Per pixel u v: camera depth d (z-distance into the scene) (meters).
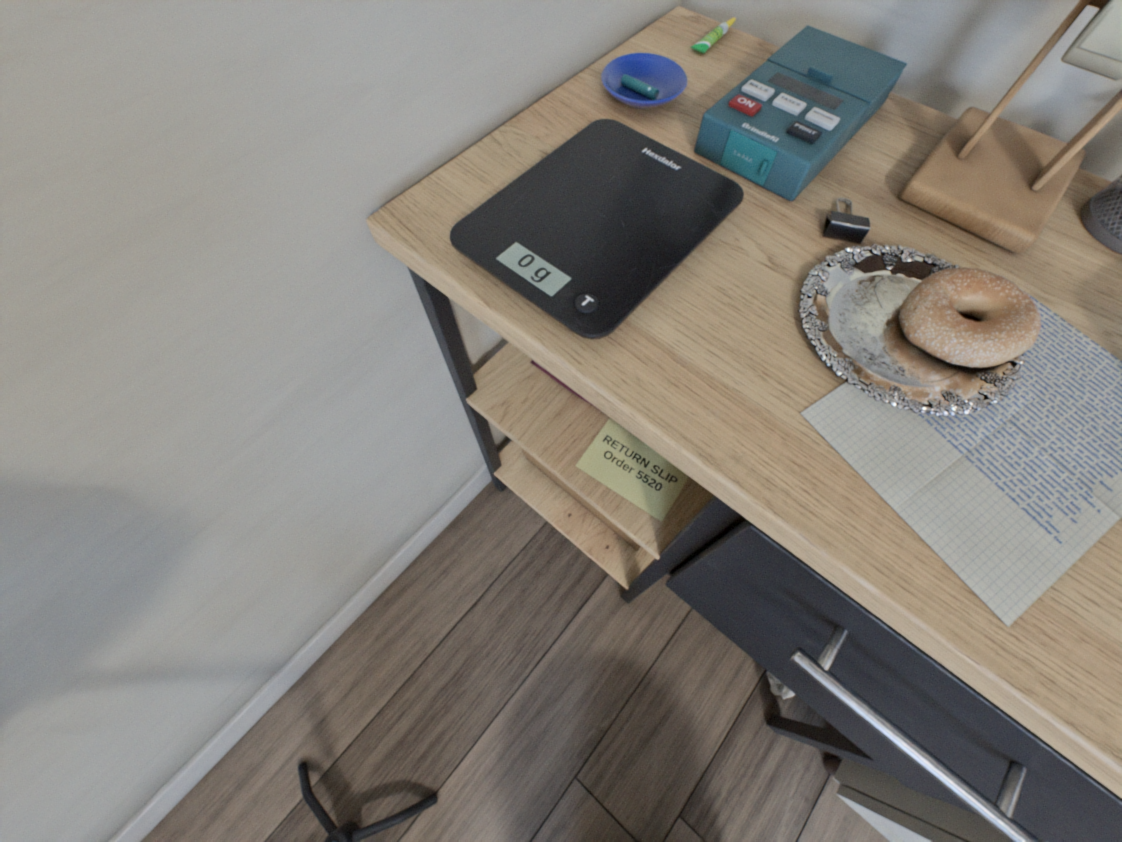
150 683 0.631
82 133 0.279
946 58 0.506
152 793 0.812
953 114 0.533
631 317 0.385
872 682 0.392
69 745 0.582
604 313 0.364
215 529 0.555
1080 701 0.267
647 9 0.596
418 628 1.015
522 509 1.129
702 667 0.983
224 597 0.644
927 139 0.485
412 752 0.918
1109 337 0.377
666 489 0.663
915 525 0.309
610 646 1.000
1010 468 0.327
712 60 0.548
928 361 0.364
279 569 0.705
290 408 0.533
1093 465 0.328
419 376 0.688
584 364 0.365
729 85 0.527
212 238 0.367
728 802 0.884
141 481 0.444
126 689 0.601
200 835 0.863
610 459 0.682
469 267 0.408
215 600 0.633
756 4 0.584
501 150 0.477
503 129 0.492
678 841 0.859
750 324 0.382
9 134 0.258
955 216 0.421
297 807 0.880
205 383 0.435
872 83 0.460
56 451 0.371
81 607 0.475
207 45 0.298
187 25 0.286
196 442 0.464
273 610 0.761
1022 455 0.331
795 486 0.322
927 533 0.307
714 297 0.394
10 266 0.289
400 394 0.678
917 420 0.343
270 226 0.395
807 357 0.368
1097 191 0.451
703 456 0.332
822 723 0.939
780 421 0.344
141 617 0.547
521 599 1.041
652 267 0.385
